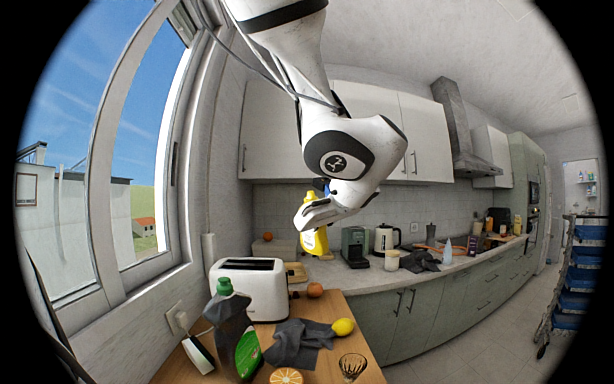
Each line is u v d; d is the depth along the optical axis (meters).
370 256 1.187
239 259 0.573
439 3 0.433
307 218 0.349
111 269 0.170
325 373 0.274
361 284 0.777
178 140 0.456
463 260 0.845
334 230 1.351
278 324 0.458
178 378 0.177
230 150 0.842
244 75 0.906
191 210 0.489
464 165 0.970
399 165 1.043
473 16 0.382
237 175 0.973
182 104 0.440
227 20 0.469
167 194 0.421
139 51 0.165
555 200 1.087
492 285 0.897
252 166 0.971
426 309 0.824
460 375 0.515
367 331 0.792
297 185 1.326
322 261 1.134
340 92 1.008
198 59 0.451
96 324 0.084
